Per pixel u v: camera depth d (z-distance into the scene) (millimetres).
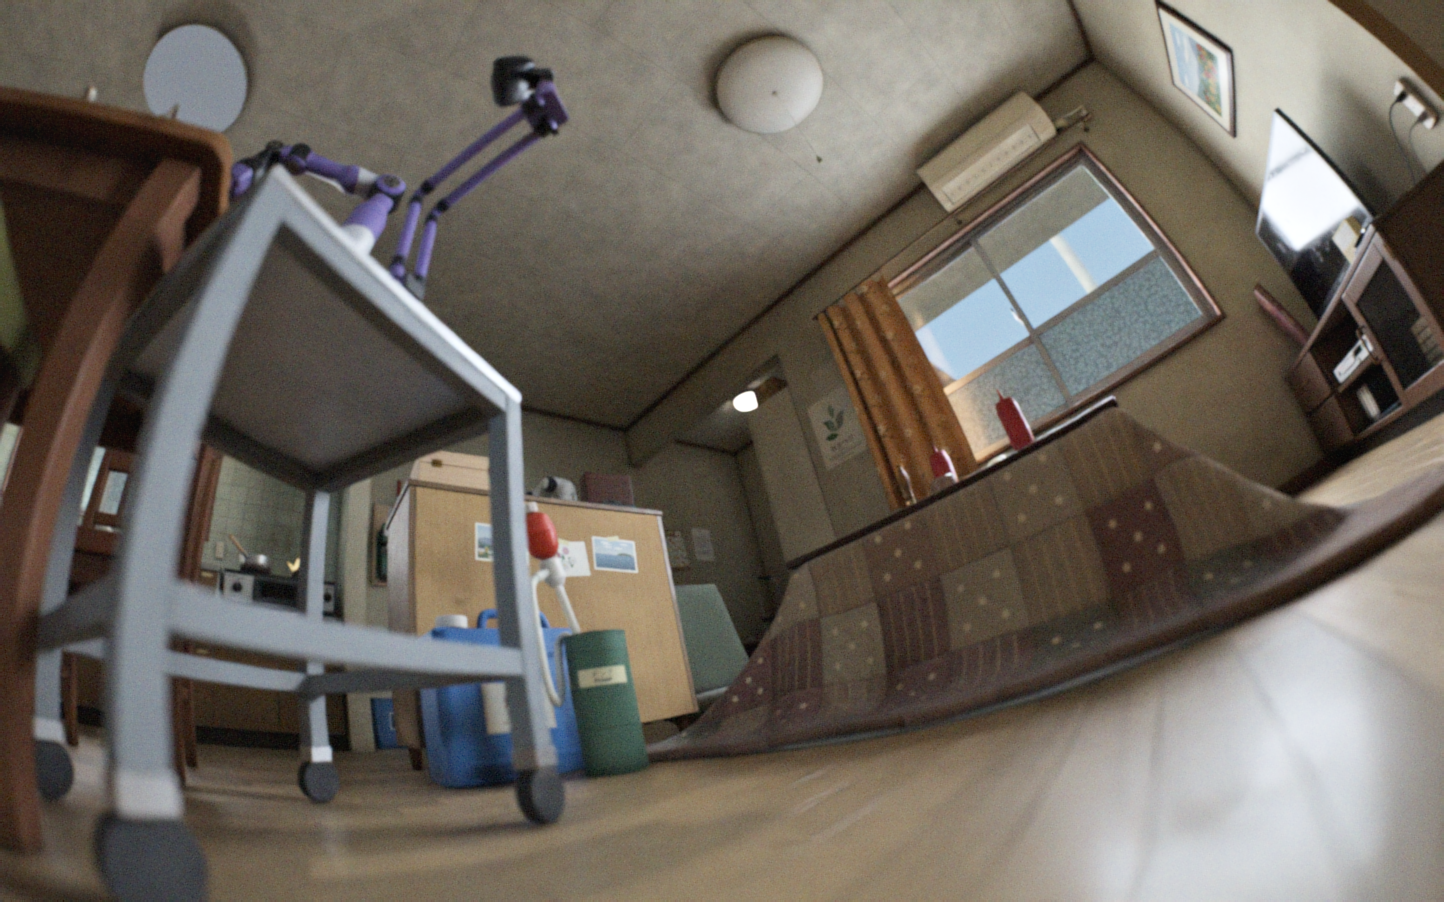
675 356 3790
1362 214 549
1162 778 167
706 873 266
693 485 4815
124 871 77
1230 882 68
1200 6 825
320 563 706
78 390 213
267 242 316
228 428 584
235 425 588
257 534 2159
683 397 4039
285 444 665
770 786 503
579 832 412
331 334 513
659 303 3257
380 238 2260
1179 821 122
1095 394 1885
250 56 1197
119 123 247
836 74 2043
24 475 154
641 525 1615
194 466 670
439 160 2003
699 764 780
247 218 293
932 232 2654
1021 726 413
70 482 298
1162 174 1688
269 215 319
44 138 185
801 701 946
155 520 187
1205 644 346
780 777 540
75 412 212
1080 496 737
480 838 394
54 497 184
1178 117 1529
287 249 365
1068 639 647
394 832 396
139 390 427
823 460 2972
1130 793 173
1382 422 636
